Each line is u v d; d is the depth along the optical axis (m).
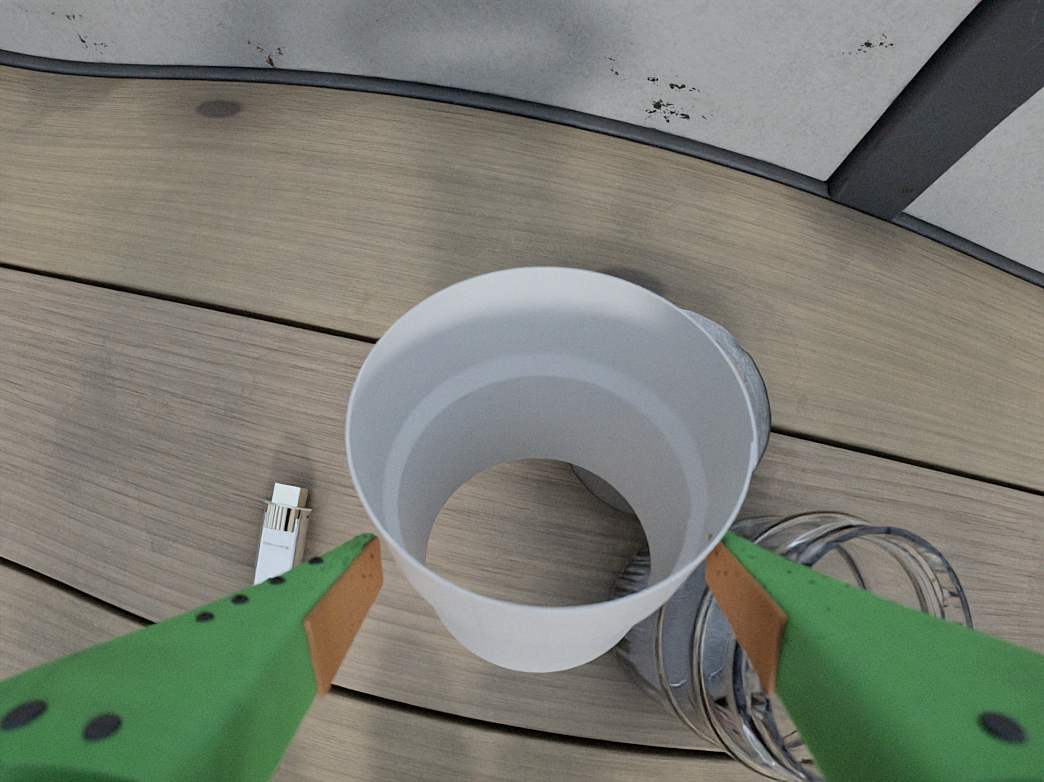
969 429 0.332
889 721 0.053
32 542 0.263
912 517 0.310
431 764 0.254
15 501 0.268
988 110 0.251
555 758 0.259
